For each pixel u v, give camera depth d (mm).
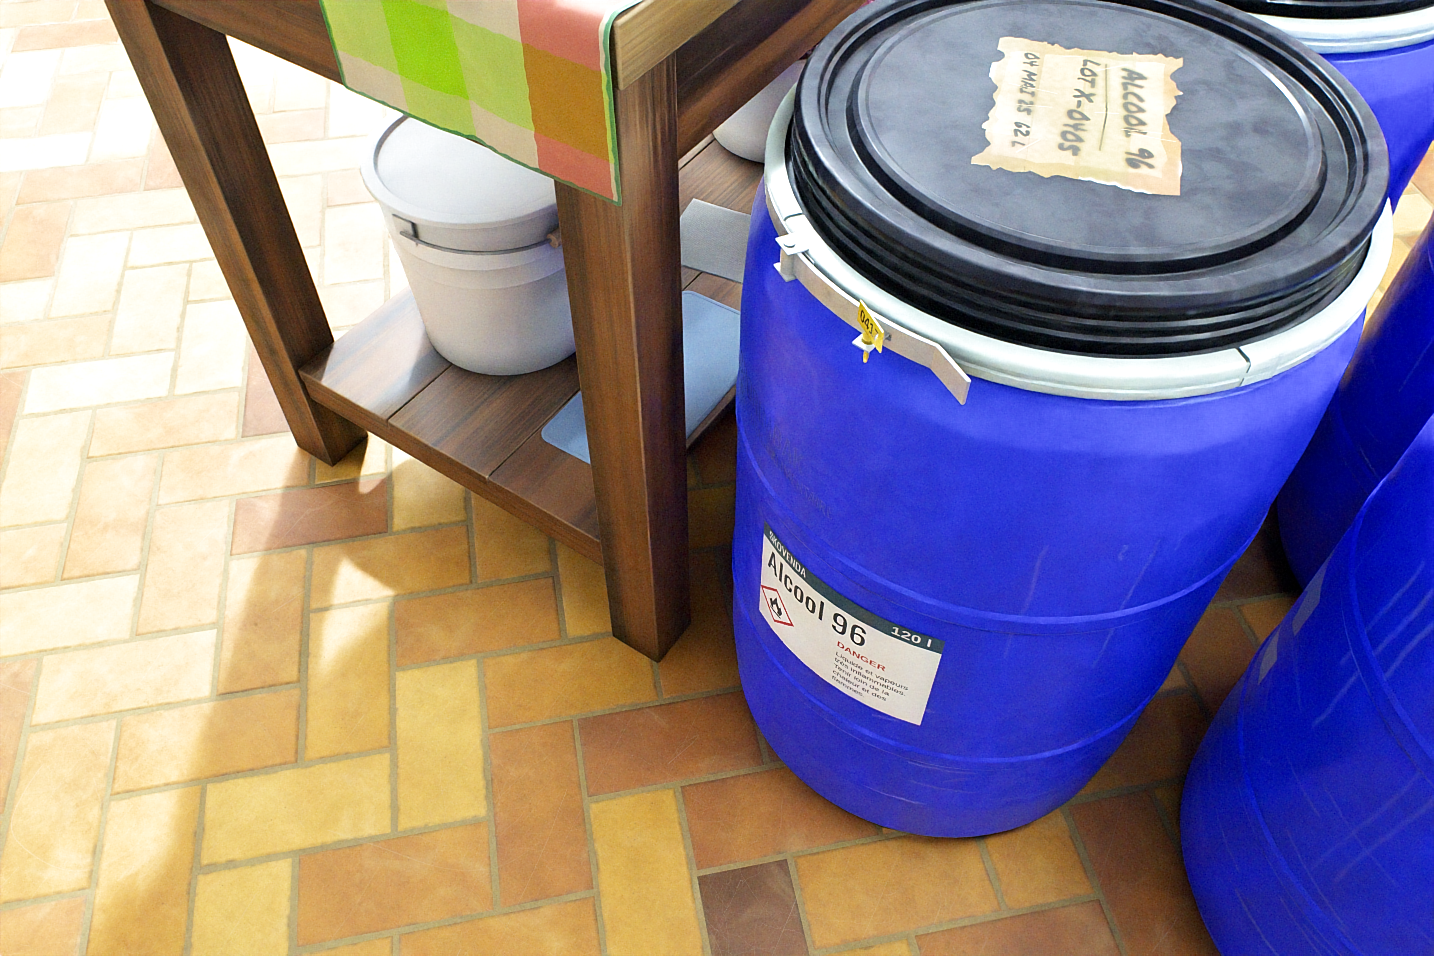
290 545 1552
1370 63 1001
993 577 855
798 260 781
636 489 1170
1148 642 961
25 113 2218
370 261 1937
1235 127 802
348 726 1377
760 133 1730
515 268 1333
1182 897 1249
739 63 954
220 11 1045
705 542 1557
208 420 1700
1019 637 912
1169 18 896
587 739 1367
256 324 1454
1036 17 900
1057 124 803
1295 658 1003
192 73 1174
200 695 1404
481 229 1269
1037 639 913
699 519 1583
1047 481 768
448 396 1457
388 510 1593
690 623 1469
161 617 1477
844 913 1236
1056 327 707
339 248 1959
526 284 1358
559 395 1459
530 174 1325
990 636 916
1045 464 757
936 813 1189
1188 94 829
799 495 926
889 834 1294
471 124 887
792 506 948
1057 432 741
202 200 1307
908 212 755
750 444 994
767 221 860
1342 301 746
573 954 1207
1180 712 1393
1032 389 723
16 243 1964
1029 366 710
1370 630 873
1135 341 705
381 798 1319
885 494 837
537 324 1420
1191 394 719
